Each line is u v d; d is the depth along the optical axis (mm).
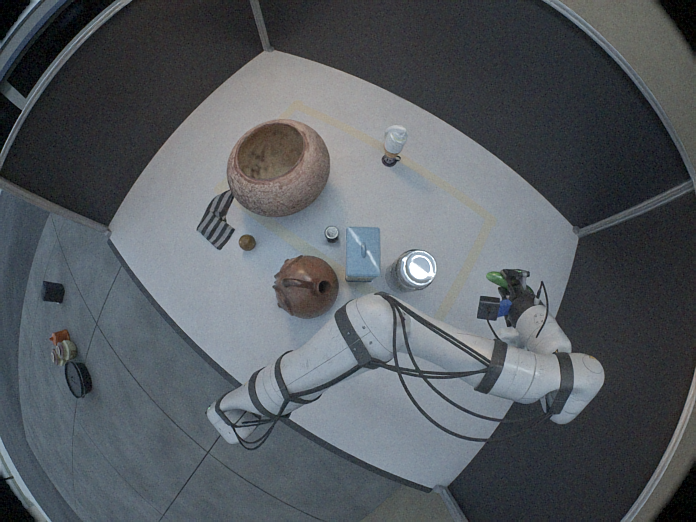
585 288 663
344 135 896
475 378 257
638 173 383
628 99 256
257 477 1259
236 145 637
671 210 280
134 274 800
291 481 1261
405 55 718
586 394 175
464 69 631
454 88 733
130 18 331
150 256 811
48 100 254
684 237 211
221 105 941
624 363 336
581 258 758
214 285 793
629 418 218
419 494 1047
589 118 430
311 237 823
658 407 142
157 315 1470
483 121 782
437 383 734
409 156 880
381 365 267
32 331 1356
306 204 694
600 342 473
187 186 863
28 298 1436
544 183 802
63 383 1281
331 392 732
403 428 705
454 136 903
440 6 452
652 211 383
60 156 431
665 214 311
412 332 334
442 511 790
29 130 235
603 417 307
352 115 916
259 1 695
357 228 637
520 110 622
